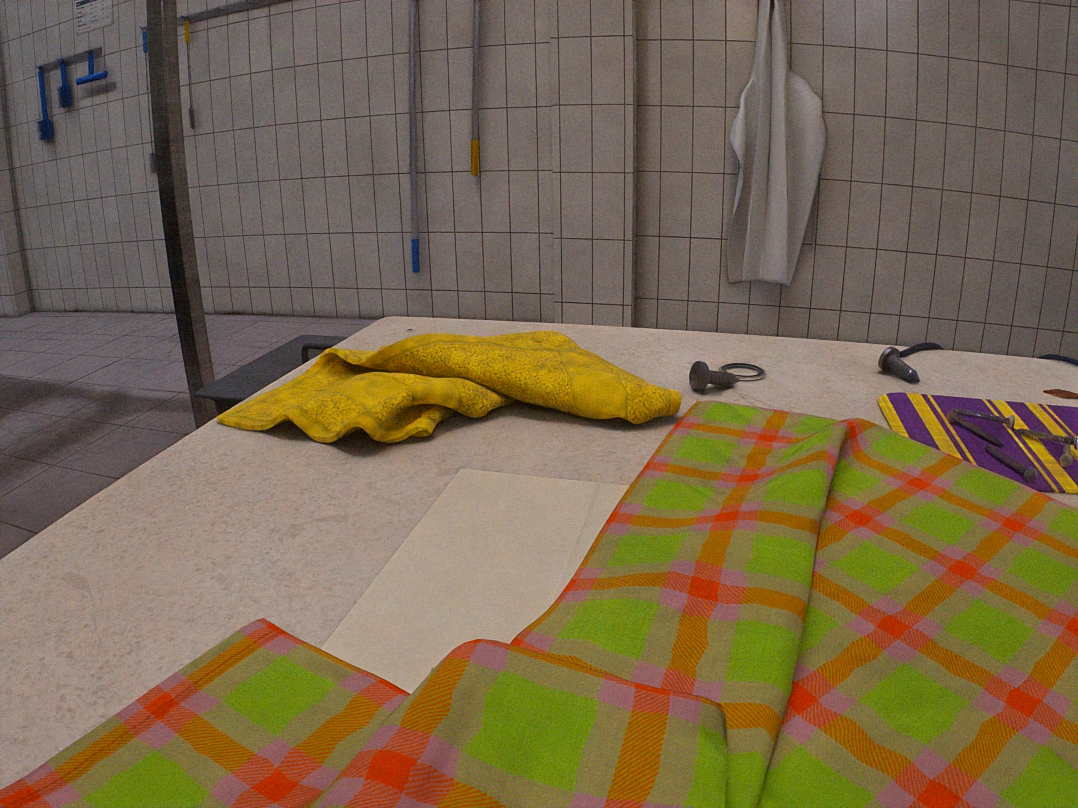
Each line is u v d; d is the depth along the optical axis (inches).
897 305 100.26
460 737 6.81
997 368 20.39
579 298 107.94
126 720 7.91
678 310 109.76
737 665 8.46
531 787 6.48
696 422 16.72
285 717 8.18
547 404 17.32
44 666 8.78
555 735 6.98
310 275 124.32
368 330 25.40
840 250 99.88
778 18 87.29
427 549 12.06
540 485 14.17
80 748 7.33
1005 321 96.09
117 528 12.59
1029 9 79.07
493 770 6.58
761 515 11.62
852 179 95.76
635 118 99.07
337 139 113.85
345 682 8.82
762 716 7.54
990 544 11.16
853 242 98.93
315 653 9.41
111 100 122.23
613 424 17.01
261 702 8.44
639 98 99.76
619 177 99.88
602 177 100.51
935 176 92.07
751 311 106.77
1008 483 13.12
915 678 8.39
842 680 8.54
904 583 10.39
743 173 98.58
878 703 8.06
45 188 134.27
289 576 11.31
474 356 17.76
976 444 15.12
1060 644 8.51
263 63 112.05
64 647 9.23
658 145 101.57
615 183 100.34
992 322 96.77
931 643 8.99
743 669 8.36
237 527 12.75
